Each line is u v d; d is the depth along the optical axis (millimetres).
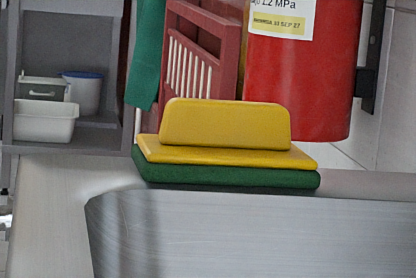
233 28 1845
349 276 594
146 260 572
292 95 1208
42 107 4384
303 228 588
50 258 425
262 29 1218
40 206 506
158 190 573
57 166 598
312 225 589
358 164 1327
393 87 1208
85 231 475
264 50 1218
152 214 573
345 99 1233
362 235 594
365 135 1300
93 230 542
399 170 1173
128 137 4024
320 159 1498
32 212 493
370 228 595
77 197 531
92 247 539
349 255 594
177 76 2501
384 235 596
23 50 4973
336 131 1232
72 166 601
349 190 602
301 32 1193
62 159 618
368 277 596
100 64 5043
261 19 1218
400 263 599
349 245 593
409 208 598
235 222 582
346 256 593
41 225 472
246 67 1256
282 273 588
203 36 2624
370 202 594
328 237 591
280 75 1209
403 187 624
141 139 614
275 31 1205
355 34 1226
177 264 578
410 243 599
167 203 575
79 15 4982
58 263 419
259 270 585
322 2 1188
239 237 582
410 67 1157
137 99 3067
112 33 4934
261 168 588
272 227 585
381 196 598
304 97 1207
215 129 602
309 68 1201
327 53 1202
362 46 1332
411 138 1142
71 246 444
